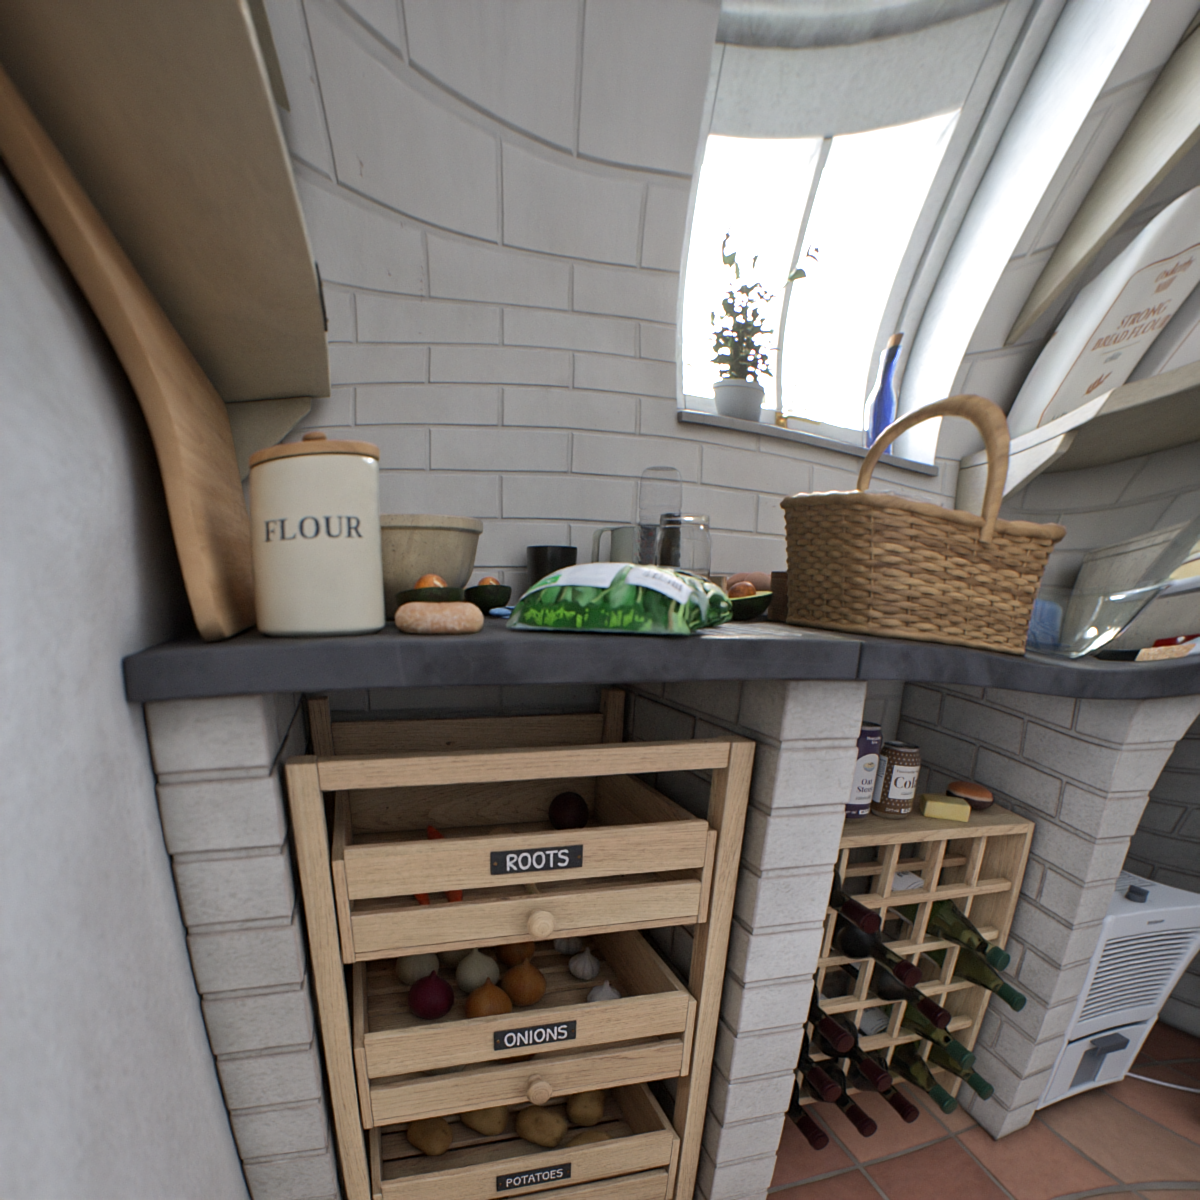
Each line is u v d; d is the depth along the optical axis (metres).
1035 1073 1.179
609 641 0.626
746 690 0.818
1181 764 1.486
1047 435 1.090
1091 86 1.103
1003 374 1.189
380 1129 1.201
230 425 0.903
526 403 1.035
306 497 0.568
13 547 0.330
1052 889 1.080
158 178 0.514
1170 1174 1.145
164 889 0.633
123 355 0.474
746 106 1.072
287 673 0.570
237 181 0.492
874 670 0.704
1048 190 1.111
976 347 1.158
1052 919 1.085
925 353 1.219
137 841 0.565
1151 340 1.136
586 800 1.224
